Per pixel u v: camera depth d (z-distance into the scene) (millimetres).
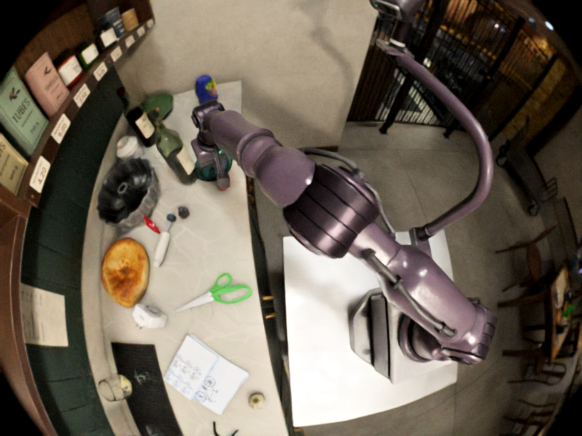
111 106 592
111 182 577
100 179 576
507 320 1352
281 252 1536
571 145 1154
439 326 165
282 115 1393
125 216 598
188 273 561
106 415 274
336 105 1366
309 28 785
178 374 442
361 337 468
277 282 1460
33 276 222
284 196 178
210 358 468
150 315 436
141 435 324
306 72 1074
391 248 177
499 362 1185
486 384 1110
